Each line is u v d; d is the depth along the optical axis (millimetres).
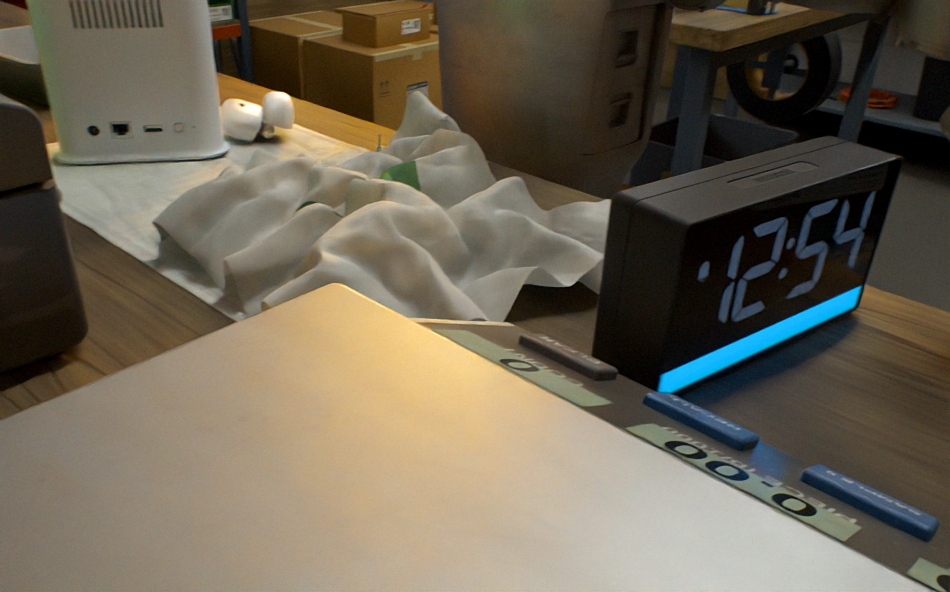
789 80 3889
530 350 332
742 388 401
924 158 3617
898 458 357
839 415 383
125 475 202
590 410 271
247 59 3370
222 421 222
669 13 696
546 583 176
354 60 3031
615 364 397
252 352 252
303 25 3422
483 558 182
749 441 284
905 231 2902
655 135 2516
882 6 580
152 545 182
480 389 238
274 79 3415
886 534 240
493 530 189
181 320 444
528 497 199
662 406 298
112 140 642
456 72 754
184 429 218
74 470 203
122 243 524
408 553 182
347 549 183
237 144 698
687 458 251
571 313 461
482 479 204
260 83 3492
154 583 173
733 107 3752
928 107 3324
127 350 416
